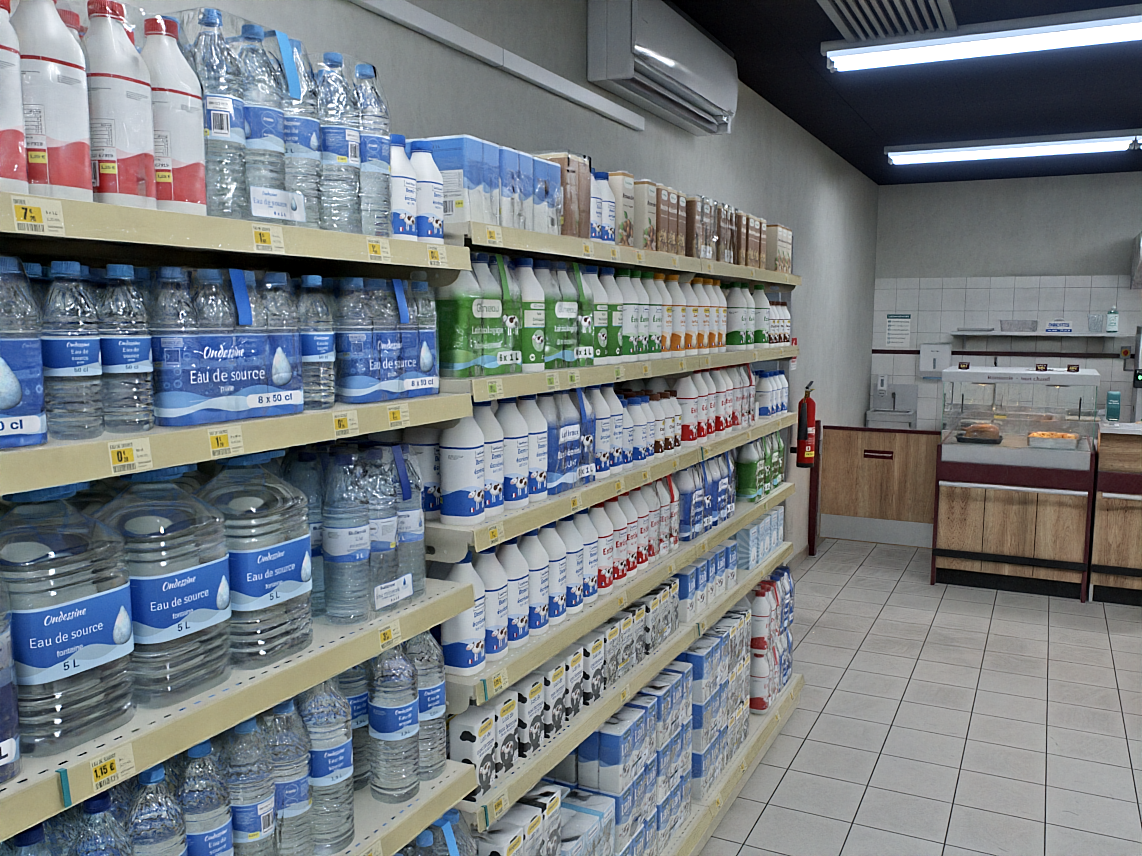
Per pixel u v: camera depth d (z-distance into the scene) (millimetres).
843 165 7456
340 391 1628
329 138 1526
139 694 1281
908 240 8883
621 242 2523
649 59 3427
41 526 1151
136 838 1281
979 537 6164
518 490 2103
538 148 3117
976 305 8679
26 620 1117
